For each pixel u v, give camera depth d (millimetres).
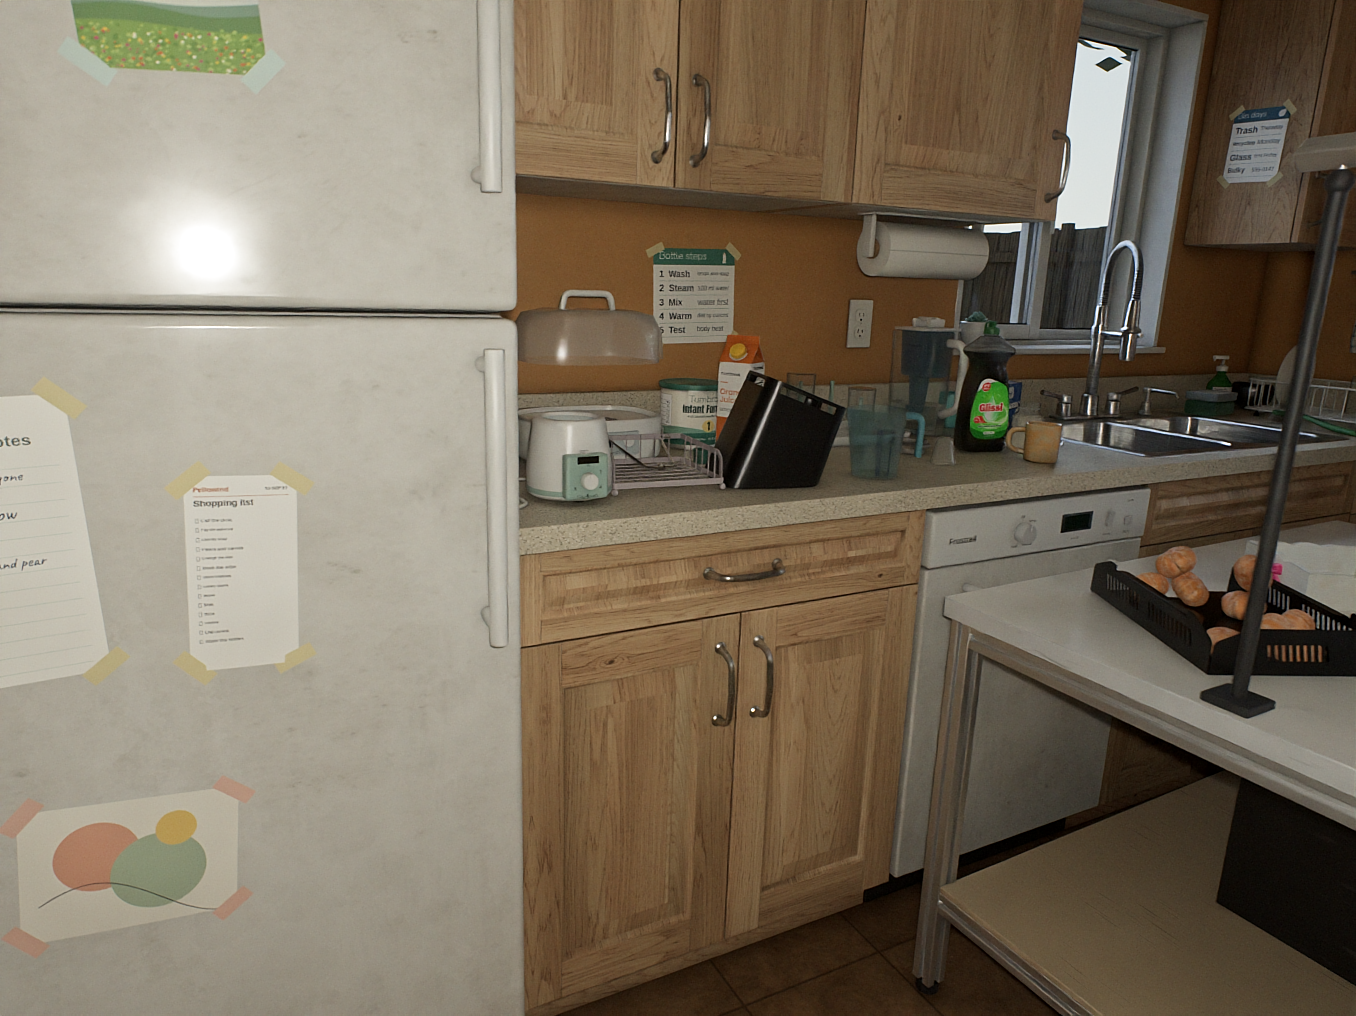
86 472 856
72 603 874
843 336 2160
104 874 941
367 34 883
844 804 1664
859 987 1634
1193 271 2712
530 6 1355
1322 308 990
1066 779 1953
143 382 861
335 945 1087
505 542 1009
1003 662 1391
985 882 1574
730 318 1999
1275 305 2863
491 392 963
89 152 802
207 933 1011
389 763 1067
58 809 911
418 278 957
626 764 1413
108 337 840
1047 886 1568
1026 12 1794
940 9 1698
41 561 853
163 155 828
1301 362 1007
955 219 1943
